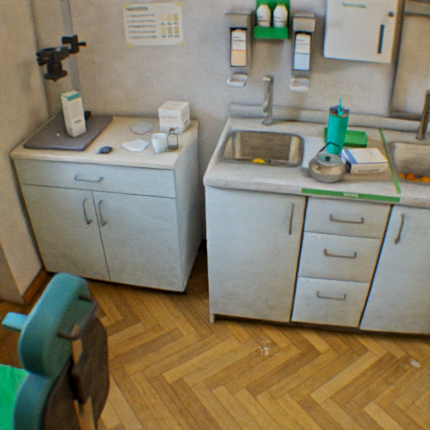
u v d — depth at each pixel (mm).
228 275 2027
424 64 1899
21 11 2031
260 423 1784
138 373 2013
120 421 1795
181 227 2178
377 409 1800
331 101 2105
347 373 1978
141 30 2087
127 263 2316
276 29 1888
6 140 2083
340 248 1820
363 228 1743
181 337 2197
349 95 2069
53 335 754
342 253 1832
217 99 2221
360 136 2024
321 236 1805
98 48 2181
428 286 1841
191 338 2191
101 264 2362
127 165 1957
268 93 2036
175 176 1977
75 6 2071
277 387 1936
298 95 2124
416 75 1938
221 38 2040
